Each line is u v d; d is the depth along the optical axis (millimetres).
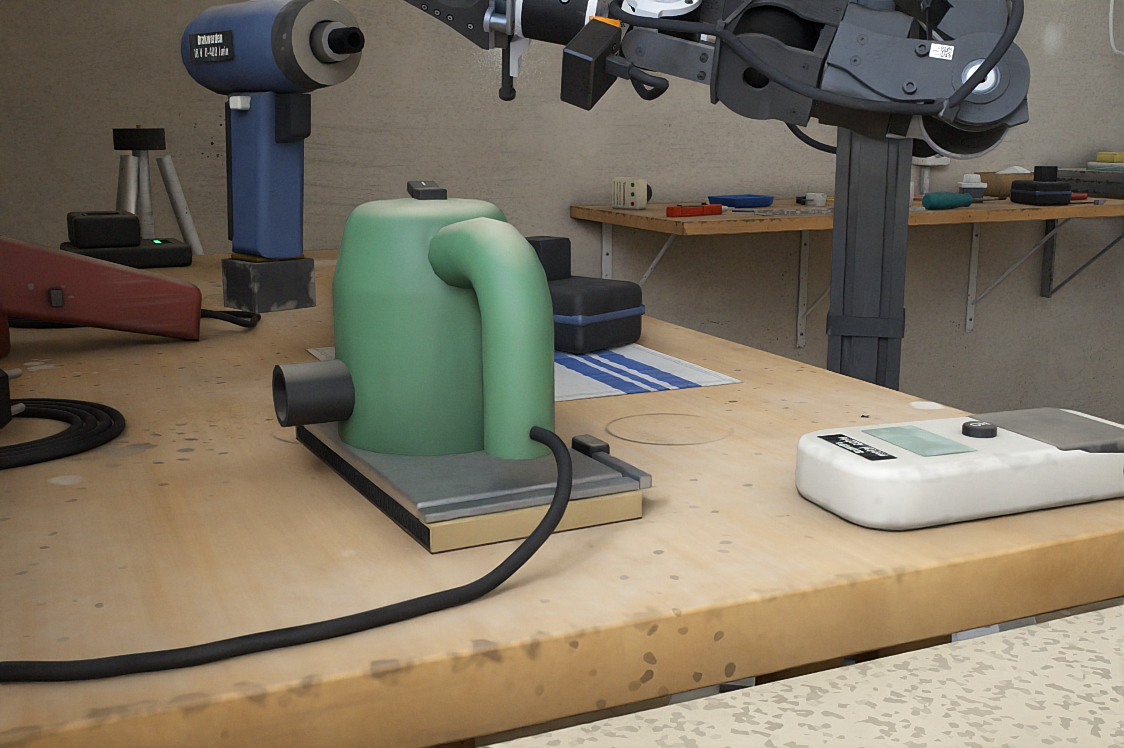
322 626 369
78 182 1971
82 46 1936
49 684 342
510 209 2287
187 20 1993
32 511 496
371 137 2154
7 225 1940
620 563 436
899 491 462
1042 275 2864
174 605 398
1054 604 465
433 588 413
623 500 479
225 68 701
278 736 344
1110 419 3055
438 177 2218
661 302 2459
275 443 600
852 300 1023
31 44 1906
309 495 516
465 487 474
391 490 480
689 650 398
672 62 812
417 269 506
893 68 758
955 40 752
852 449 488
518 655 371
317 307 1045
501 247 460
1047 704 372
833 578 421
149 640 371
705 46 795
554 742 350
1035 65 2742
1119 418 3068
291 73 664
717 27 772
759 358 815
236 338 895
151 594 408
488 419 465
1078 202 2348
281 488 526
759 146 2485
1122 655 406
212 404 684
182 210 1744
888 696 377
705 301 2502
